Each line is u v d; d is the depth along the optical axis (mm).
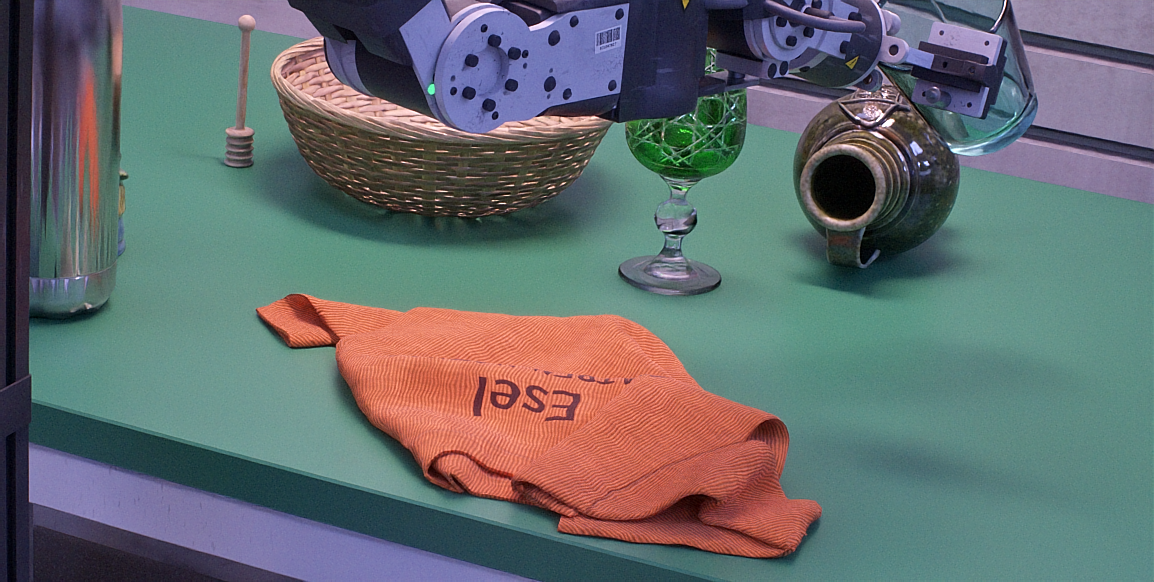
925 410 1428
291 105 1659
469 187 1632
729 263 1639
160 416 1331
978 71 1303
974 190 1838
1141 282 1673
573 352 1401
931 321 1567
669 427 1308
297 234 1623
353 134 1620
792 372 1467
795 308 1569
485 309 1523
